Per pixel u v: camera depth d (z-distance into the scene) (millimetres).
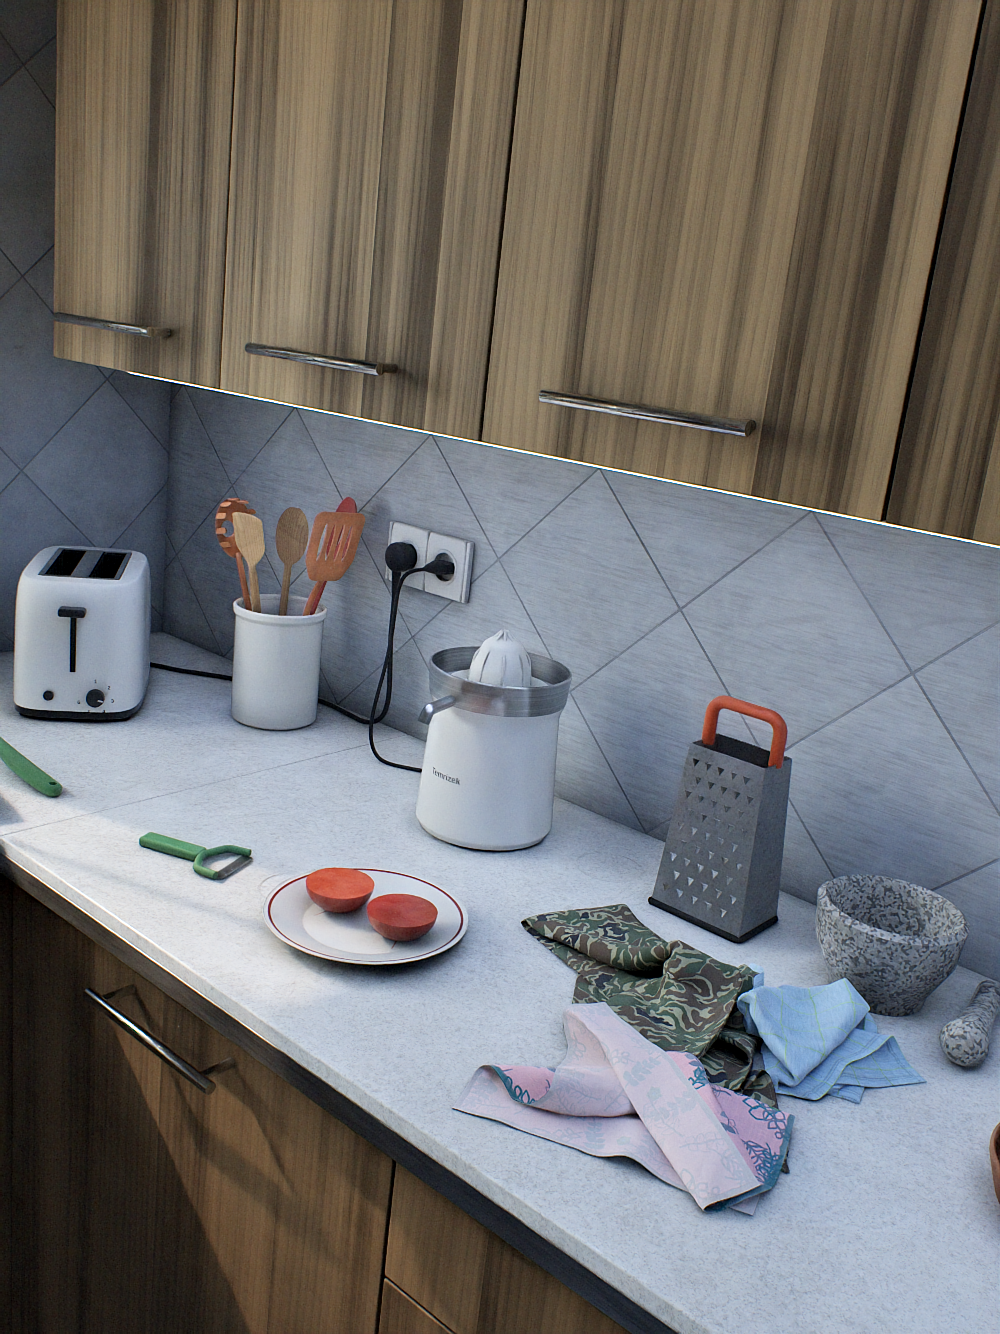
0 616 1895
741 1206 866
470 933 1208
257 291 1320
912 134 845
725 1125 909
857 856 1317
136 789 1458
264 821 1410
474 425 1143
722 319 959
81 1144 1334
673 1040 1028
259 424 1879
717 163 944
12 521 1870
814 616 1313
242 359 1352
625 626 1478
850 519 1272
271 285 1304
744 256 940
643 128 983
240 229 1325
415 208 1155
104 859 1275
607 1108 942
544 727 1381
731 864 1246
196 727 1683
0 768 1473
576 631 1528
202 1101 1161
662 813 1479
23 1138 1431
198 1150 1178
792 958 1232
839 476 913
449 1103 945
